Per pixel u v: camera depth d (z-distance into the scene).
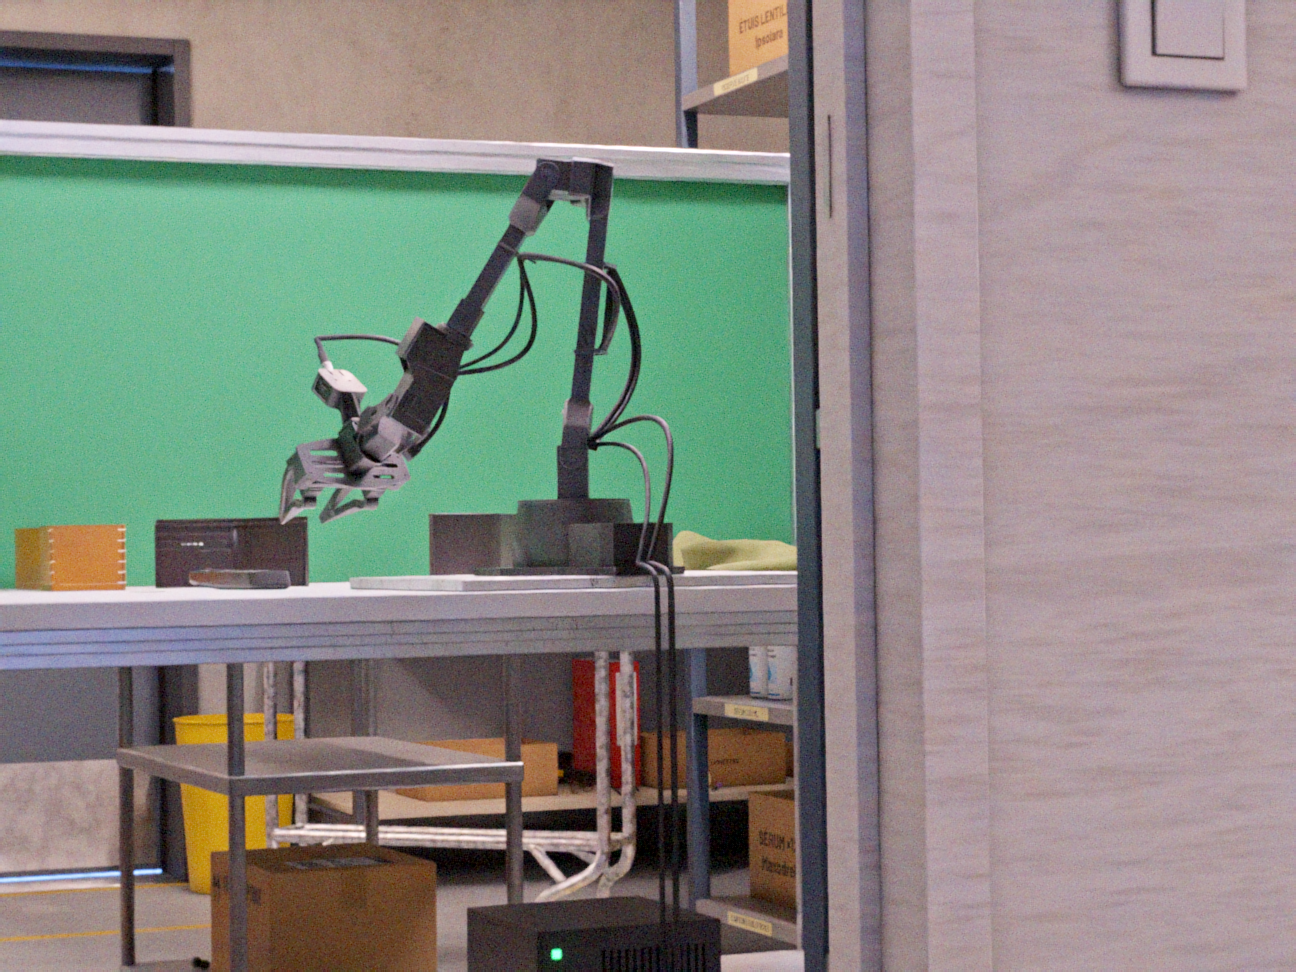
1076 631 1.555
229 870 3.908
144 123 7.120
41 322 3.666
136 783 7.064
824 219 1.614
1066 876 1.549
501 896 6.517
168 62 6.993
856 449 1.554
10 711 6.951
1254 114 1.610
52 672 6.993
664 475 4.002
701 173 3.994
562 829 7.266
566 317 3.951
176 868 6.966
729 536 4.039
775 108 5.487
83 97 7.063
